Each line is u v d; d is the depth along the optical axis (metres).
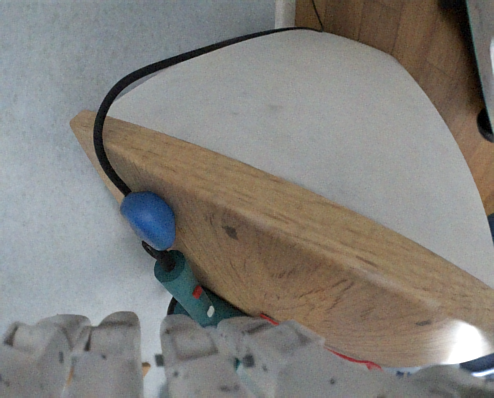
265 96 0.147
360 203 0.081
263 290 0.115
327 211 0.063
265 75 0.179
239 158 0.102
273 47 0.269
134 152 0.088
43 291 0.154
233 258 0.100
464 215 0.068
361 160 0.099
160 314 0.484
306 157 0.101
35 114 0.109
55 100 0.125
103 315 0.275
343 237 0.056
